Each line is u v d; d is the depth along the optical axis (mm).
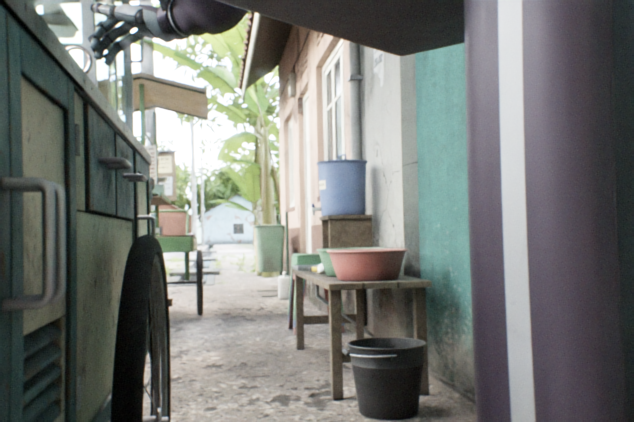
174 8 1161
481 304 656
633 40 688
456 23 954
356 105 4503
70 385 894
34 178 624
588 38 620
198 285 6002
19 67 685
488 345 649
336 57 5888
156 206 6993
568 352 607
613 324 632
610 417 616
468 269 2878
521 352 628
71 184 909
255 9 875
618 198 648
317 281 3231
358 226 4063
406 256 3592
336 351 2955
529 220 625
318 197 6476
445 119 3124
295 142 8293
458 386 2830
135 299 1070
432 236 3395
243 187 12476
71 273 900
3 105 630
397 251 3013
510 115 637
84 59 1376
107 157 1155
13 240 650
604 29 641
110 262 1299
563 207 611
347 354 2665
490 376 648
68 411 892
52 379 825
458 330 3056
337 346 2956
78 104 1026
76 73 951
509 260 636
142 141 5761
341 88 5682
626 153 667
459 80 2986
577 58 616
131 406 985
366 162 4178
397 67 3667
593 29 624
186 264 6220
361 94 4560
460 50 2982
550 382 613
